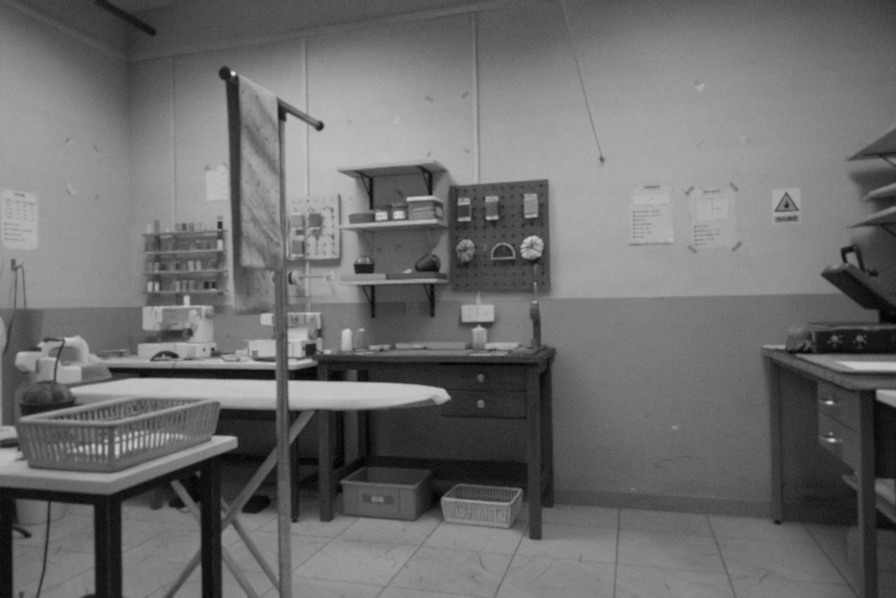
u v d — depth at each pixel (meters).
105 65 3.881
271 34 3.755
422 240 3.512
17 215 3.302
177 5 3.960
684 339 3.138
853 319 2.938
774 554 2.603
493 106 3.408
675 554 2.621
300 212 3.632
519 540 2.806
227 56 3.860
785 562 2.522
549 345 3.318
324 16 3.684
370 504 3.134
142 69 4.029
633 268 3.206
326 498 3.082
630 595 2.262
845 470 2.943
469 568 2.519
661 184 3.171
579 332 3.277
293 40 3.738
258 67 3.801
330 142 3.668
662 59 3.174
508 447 3.374
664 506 3.155
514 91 3.377
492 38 3.412
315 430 3.683
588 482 3.259
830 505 2.956
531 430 2.812
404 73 3.547
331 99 3.668
